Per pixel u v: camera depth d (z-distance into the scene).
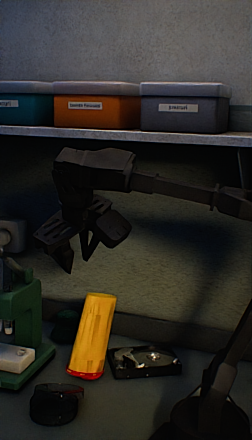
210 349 1.223
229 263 1.183
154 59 1.158
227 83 1.110
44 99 1.118
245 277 1.176
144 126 1.003
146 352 1.173
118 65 1.191
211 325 1.228
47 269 1.367
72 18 1.210
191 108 0.966
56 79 1.254
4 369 1.058
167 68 1.151
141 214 1.240
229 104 1.117
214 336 1.213
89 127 1.048
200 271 1.213
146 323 1.272
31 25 1.251
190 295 1.233
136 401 1.017
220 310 1.213
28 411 0.974
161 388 1.066
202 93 0.955
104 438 0.901
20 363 1.045
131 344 1.261
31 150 1.317
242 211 0.704
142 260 1.262
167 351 1.180
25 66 1.278
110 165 0.769
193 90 0.959
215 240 1.185
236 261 1.177
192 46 1.122
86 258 0.938
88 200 0.815
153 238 1.240
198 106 0.962
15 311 1.054
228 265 1.185
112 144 1.233
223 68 1.107
